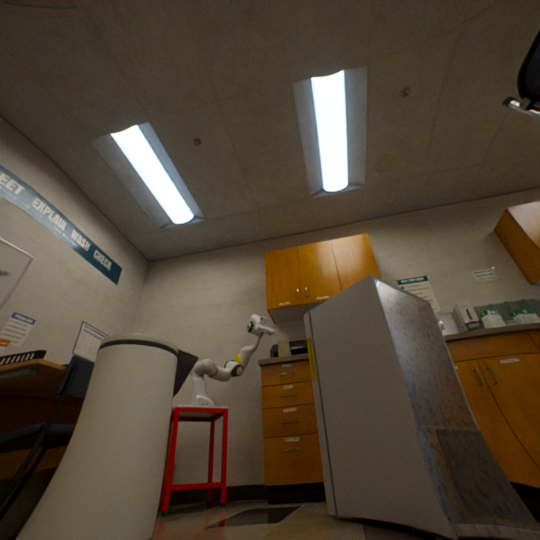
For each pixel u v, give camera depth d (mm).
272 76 2228
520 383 1813
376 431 1028
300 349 2725
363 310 1240
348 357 1230
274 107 2426
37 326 2285
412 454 904
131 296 3509
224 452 1992
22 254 2258
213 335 3151
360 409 1109
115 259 3339
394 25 2027
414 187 3208
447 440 995
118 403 1069
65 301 2573
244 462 2420
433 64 2226
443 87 2358
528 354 1890
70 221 2772
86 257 2905
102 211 3219
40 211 2477
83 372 1717
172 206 3241
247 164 2852
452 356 1981
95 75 2162
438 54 2183
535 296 2652
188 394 2850
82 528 892
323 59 2150
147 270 3917
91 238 3018
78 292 2735
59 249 2600
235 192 3117
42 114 2377
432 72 2267
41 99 2299
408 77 2282
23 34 2061
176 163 2798
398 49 2130
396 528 924
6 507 1714
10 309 2133
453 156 2900
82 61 2107
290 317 2973
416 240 3266
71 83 2206
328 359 1318
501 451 1665
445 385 1181
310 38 2039
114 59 2086
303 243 3596
